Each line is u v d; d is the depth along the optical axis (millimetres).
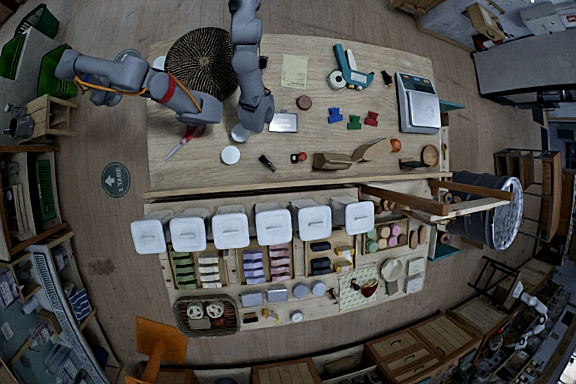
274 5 1636
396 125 1033
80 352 1246
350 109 980
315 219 796
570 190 2089
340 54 900
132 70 387
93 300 1675
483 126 2241
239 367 1995
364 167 1029
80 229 1584
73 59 328
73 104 1359
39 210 1366
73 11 1206
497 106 2277
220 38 724
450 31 1758
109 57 1436
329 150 988
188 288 993
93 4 1261
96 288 1671
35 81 1059
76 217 1564
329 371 2026
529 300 1571
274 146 943
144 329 1798
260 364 2046
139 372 1648
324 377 2081
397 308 2309
